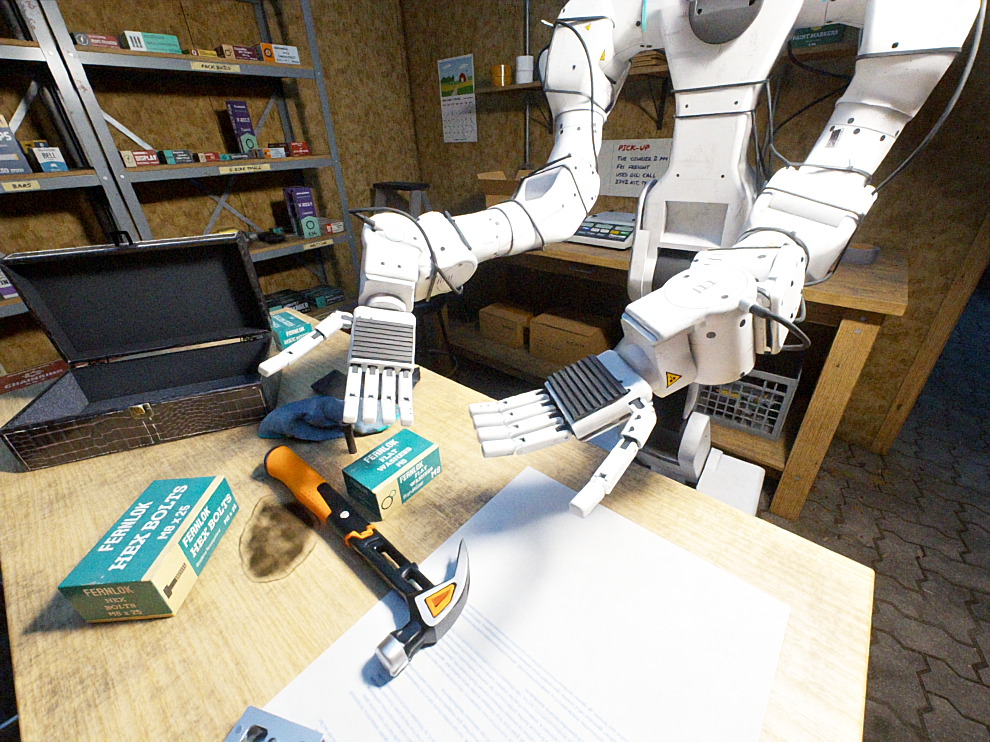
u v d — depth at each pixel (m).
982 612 1.251
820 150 0.593
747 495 1.193
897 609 1.269
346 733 0.311
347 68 2.485
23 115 1.616
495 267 2.939
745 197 0.715
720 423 1.734
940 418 2.062
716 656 0.347
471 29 2.368
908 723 1.030
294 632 0.377
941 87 1.364
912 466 1.785
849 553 1.435
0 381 1.592
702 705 0.318
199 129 2.044
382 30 2.577
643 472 0.537
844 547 1.457
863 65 0.534
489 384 2.494
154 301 0.716
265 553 0.451
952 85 1.348
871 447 1.864
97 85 1.750
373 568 0.413
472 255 0.614
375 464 0.502
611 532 0.458
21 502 0.530
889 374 1.735
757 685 0.328
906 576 1.358
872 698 1.077
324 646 0.366
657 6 0.655
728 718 0.311
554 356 2.237
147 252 0.675
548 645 0.359
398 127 2.843
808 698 0.320
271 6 2.122
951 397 2.213
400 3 2.633
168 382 0.750
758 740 0.299
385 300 0.537
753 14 0.591
